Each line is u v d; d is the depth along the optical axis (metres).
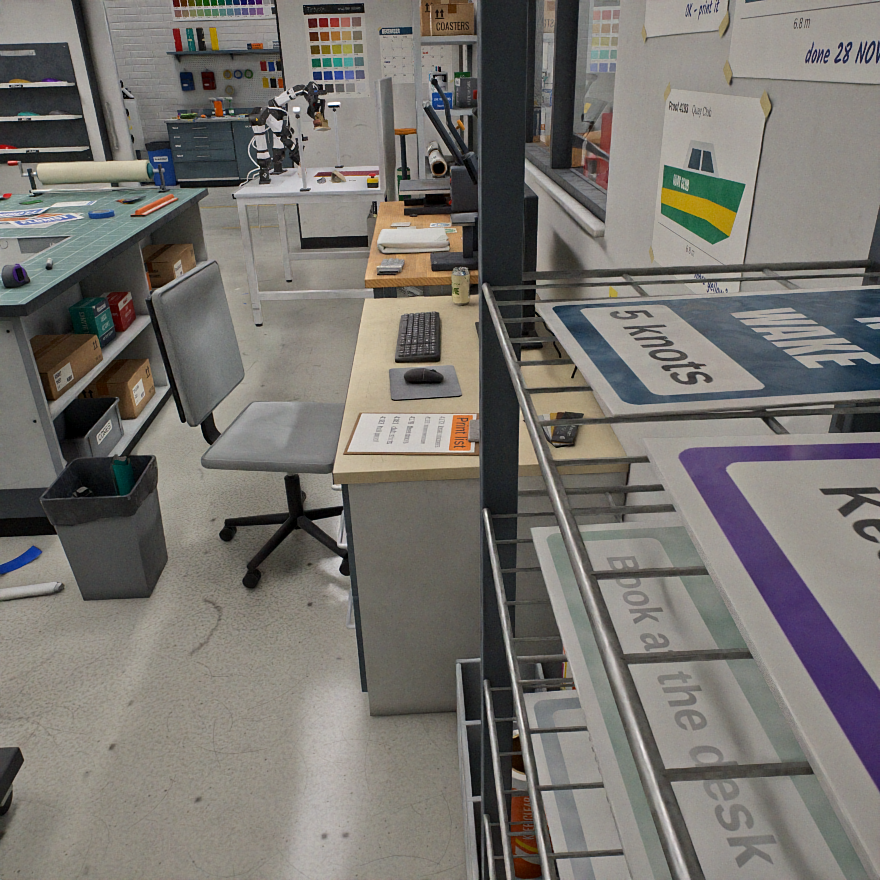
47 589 2.490
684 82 1.257
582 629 0.591
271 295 4.914
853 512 0.309
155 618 2.383
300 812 1.752
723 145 1.104
